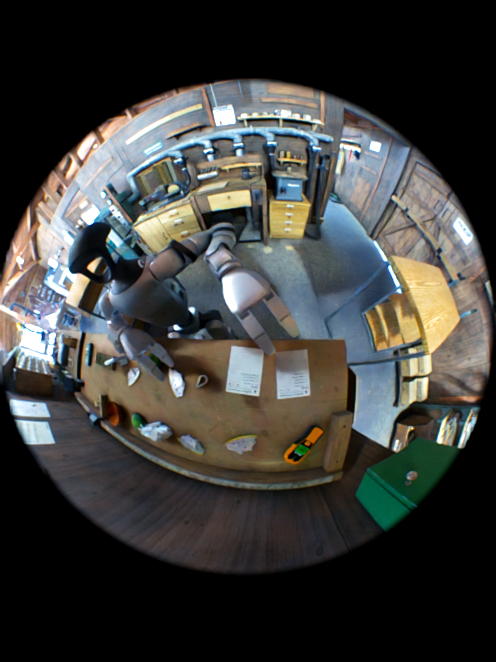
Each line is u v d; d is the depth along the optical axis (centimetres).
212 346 45.2
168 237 151.1
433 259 45.1
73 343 53.2
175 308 42.0
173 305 40.1
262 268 156.7
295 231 152.9
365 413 94.0
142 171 70.6
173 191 97.1
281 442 33.4
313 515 9.8
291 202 111.3
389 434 74.4
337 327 126.0
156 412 40.2
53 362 51.2
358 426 91.1
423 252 58.7
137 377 44.2
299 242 164.6
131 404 41.8
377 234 140.2
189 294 158.7
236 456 33.2
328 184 100.1
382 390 96.8
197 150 66.3
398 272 35.1
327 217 181.7
